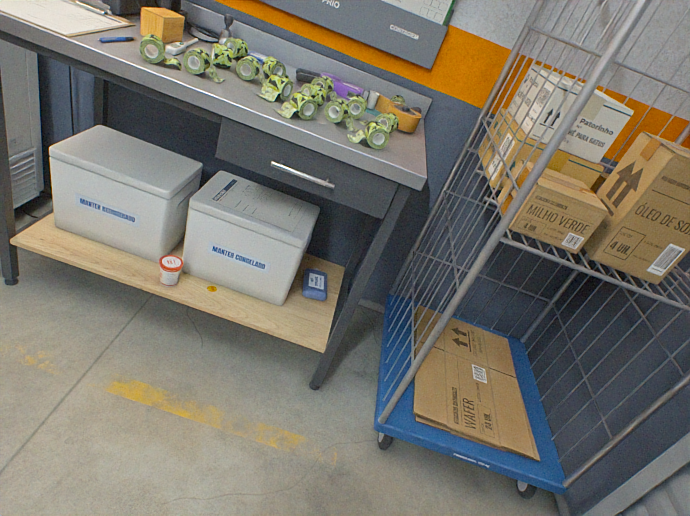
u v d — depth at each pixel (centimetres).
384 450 152.8
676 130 154.3
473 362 176.1
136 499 116.4
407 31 147.2
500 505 150.7
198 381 150.4
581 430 159.8
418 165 117.9
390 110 136.9
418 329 181.4
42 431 122.2
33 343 142.0
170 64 116.8
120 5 134.4
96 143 152.4
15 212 186.4
